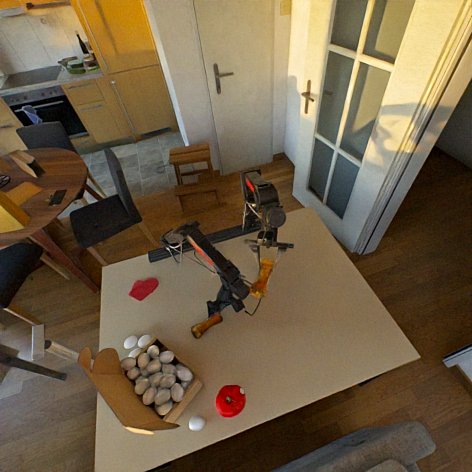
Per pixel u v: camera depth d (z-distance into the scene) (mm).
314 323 1100
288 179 2818
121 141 3502
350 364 991
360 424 1432
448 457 1321
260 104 2466
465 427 1391
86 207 2070
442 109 1204
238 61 2133
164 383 871
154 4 1739
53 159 2012
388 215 1782
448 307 1807
